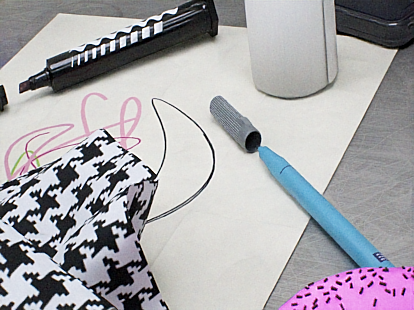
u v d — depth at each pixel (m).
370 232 0.479
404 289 0.384
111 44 0.625
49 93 0.627
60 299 0.349
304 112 0.568
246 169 0.533
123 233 0.397
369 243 0.457
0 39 0.699
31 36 0.696
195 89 0.605
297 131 0.554
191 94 0.601
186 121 0.578
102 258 0.397
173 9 0.640
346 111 0.563
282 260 0.471
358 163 0.524
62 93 0.624
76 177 0.477
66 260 0.400
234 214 0.504
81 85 0.629
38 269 0.355
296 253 0.475
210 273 0.471
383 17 0.611
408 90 0.573
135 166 0.457
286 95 0.579
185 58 0.637
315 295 0.388
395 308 0.382
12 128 0.600
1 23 0.719
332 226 0.472
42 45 0.680
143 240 0.498
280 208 0.502
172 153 0.555
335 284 0.392
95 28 0.689
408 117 0.551
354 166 0.523
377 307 0.384
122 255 0.398
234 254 0.479
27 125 0.600
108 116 0.595
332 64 0.581
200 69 0.623
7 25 0.715
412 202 0.492
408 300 0.382
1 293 0.348
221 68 0.621
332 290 0.389
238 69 0.617
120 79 0.628
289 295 0.453
